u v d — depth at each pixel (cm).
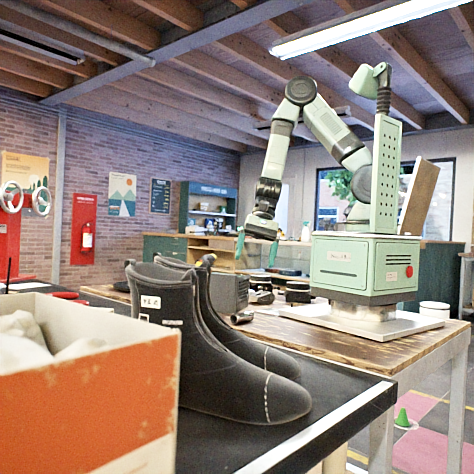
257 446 47.4
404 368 80.3
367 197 113.7
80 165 601.6
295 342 90.3
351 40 381.3
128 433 33.0
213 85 517.3
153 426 35.1
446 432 216.9
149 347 34.4
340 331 102.9
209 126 679.8
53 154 571.3
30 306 53.8
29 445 26.6
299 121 557.9
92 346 36.9
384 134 101.8
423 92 505.8
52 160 570.6
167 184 722.6
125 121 655.9
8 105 521.1
